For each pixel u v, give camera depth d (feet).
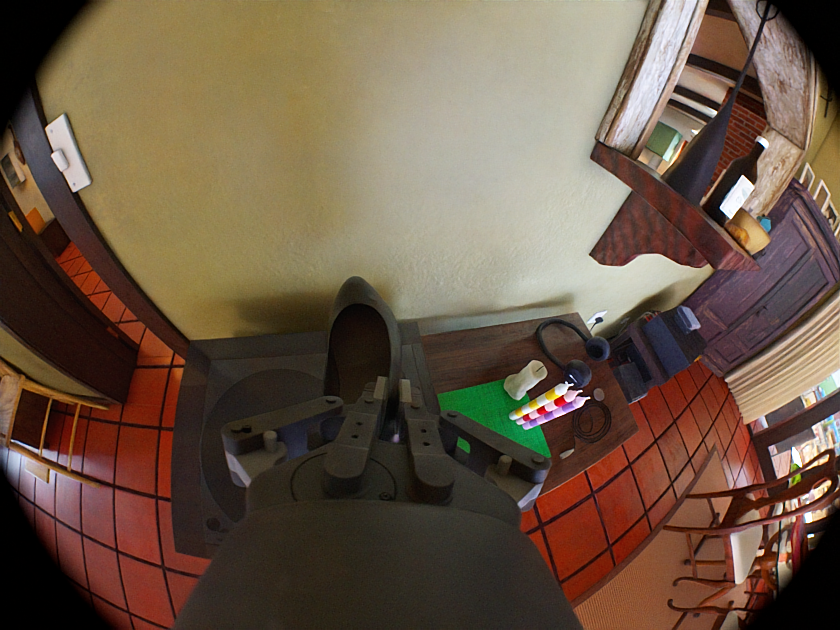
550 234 1.619
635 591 1.469
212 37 0.328
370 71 0.649
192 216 0.839
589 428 1.645
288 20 0.401
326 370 0.624
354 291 0.879
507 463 0.257
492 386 1.786
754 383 3.616
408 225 1.304
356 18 0.468
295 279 1.389
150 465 1.814
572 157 1.122
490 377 1.839
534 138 1.007
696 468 3.026
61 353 0.986
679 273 3.158
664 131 9.998
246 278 1.259
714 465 2.991
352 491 0.176
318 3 0.384
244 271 1.215
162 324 1.221
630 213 1.444
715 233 0.560
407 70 0.675
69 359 1.122
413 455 0.224
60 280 1.066
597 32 0.532
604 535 2.357
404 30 0.541
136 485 1.489
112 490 1.169
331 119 0.764
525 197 1.312
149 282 0.976
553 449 1.515
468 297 2.013
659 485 2.875
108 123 0.301
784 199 1.691
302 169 0.895
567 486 2.973
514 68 0.710
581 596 1.644
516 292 2.139
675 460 3.214
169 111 0.449
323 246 1.263
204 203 0.822
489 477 0.257
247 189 0.868
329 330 0.778
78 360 1.297
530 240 1.626
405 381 0.507
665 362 2.931
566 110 0.885
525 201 1.336
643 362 3.534
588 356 2.122
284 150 0.800
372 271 1.516
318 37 0.490
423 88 0.748
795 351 2.238
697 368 5.131
